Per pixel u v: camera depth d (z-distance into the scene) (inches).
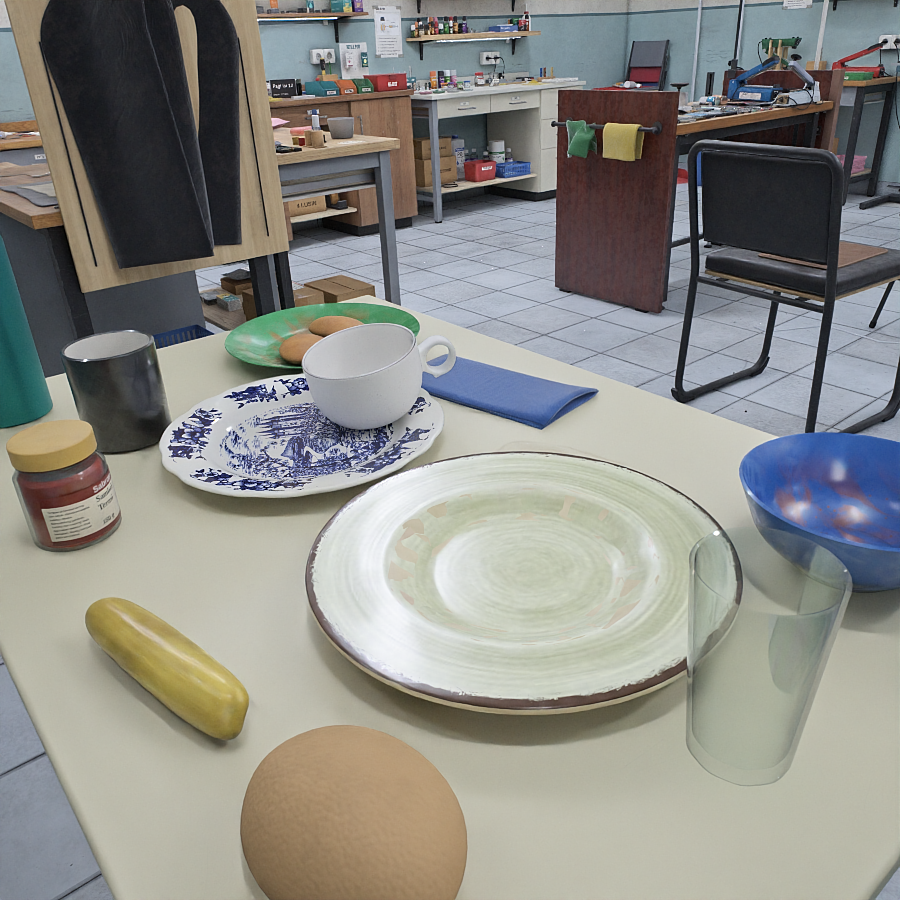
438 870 11.60
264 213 78.22
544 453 24.97
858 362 109.95
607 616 18.42
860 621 18.82
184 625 19.72
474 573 20.60
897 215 191.55
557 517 22.69
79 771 15.82
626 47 258.29
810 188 75.63
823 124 147.16
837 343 116.79
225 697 15.90
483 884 13.36
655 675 16.18
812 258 79.01
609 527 21.79
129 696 17.62
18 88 155.80
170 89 66.31
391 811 12.11
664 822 14.26
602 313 133.88
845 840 13.80
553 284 150.72
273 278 95.85
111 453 28.44
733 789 14.82
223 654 18.72
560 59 242.21
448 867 11.71
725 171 82.65
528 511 22.99
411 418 28.59
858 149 213.73
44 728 16.88
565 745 15.90
